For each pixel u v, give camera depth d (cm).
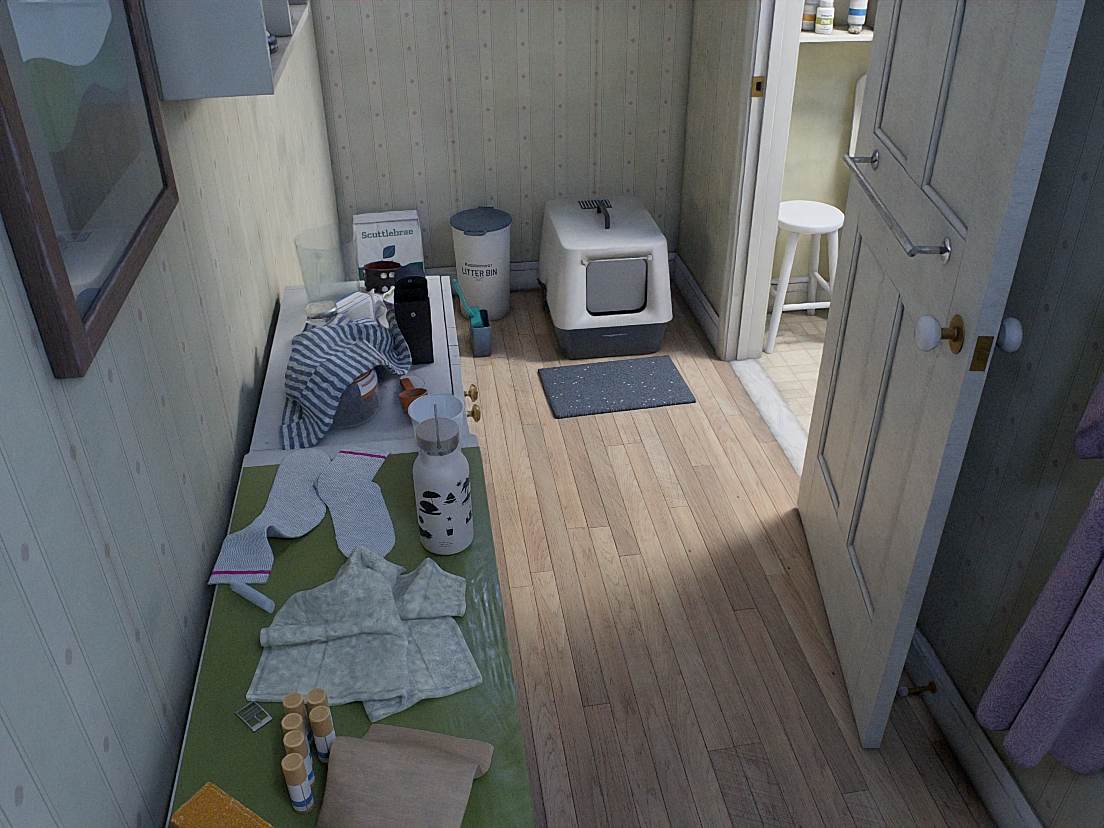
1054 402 150.4
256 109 184.6
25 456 69.3
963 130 143.2
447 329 177.6
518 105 333.2
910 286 165.7
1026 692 141.8
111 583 84.8
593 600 226.4
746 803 179.4
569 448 280.2
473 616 111.4
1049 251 148.3
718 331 323.0
